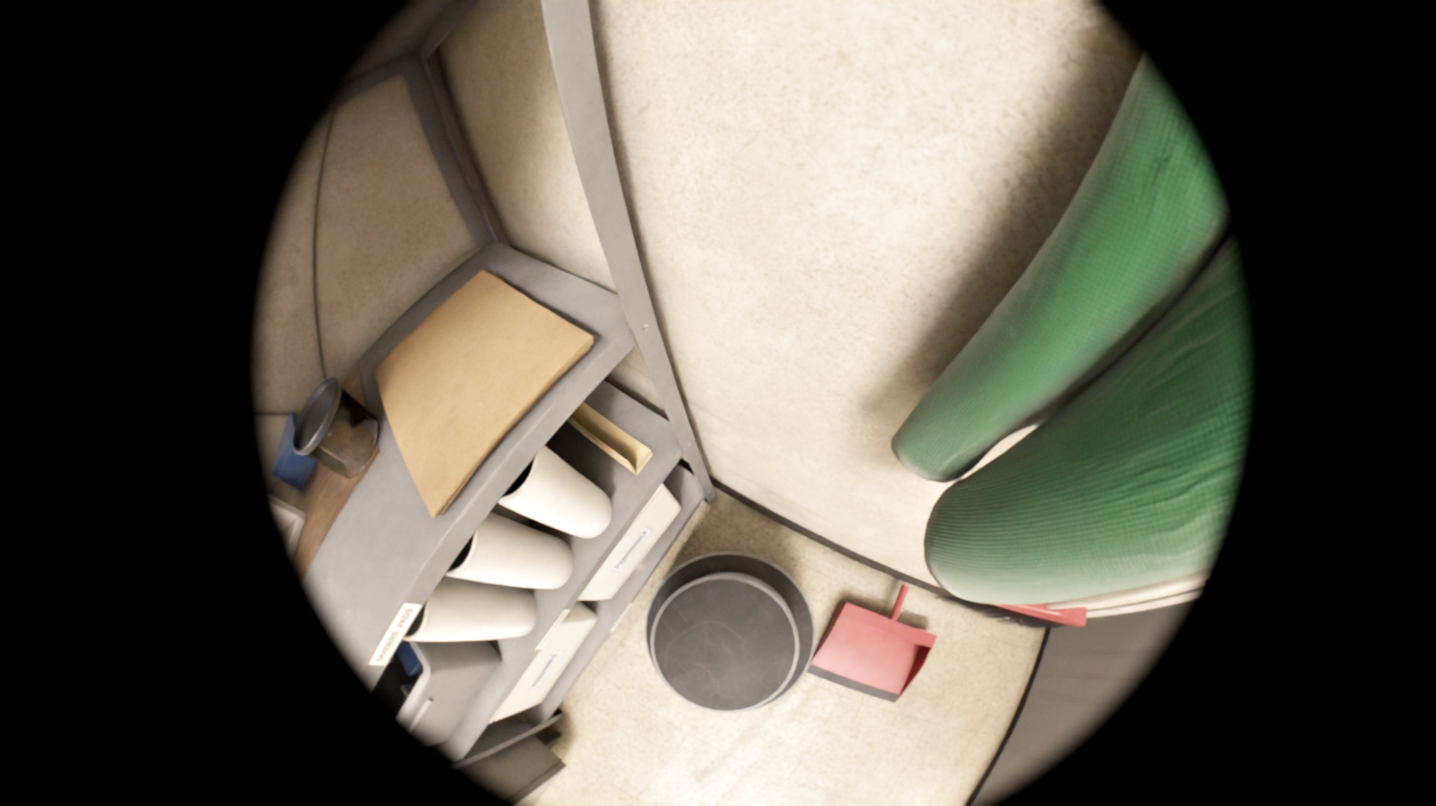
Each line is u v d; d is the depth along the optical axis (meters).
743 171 0.202
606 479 0.536
